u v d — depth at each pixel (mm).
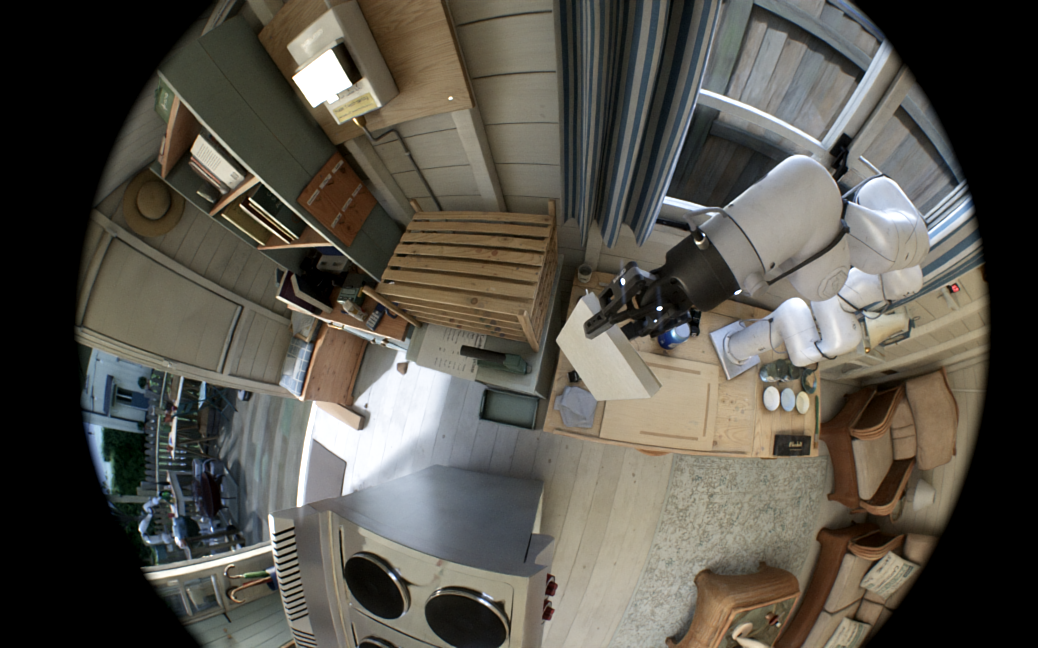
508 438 1362
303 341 1175
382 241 730
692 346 699
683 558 959
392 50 216
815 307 330
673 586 892
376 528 458
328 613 288
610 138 347
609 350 296
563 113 312
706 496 1080
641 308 231
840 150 162
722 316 716
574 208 552
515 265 560
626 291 207
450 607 349
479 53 266
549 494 1228
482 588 385
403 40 201
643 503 1139
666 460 1206
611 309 230
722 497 1055
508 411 1407
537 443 1335
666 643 690
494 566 411
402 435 1426
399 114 351
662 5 97
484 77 315
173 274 406
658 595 885
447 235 555
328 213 484
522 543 536
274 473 1379
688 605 807
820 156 206
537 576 399
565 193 490
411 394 1513
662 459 1212
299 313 1238
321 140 383
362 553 420
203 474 1047
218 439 1561
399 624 335
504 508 777
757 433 572
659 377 675
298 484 1338
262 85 168
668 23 141
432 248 547
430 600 357
